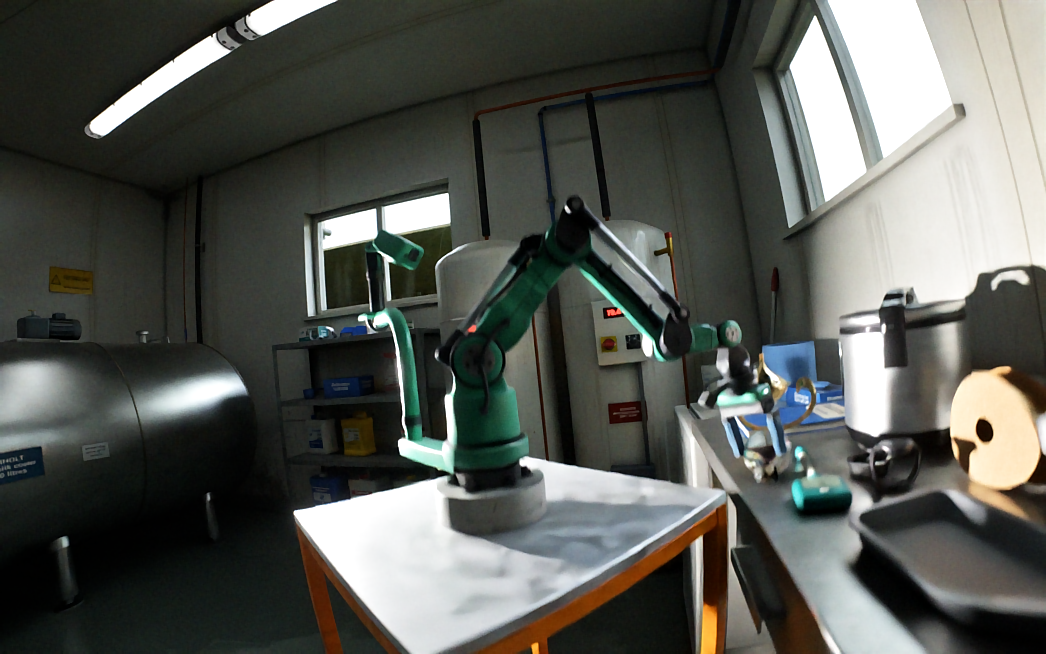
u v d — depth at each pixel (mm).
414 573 412
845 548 360
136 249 3332
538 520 531
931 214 792
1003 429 344
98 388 1794
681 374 2080
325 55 2314
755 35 1678
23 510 1295
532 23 2294
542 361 2239
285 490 3188
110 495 1710
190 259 3549
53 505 1404
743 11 1729
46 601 1523
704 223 2544
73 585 1503
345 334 2785
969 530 296
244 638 1470
